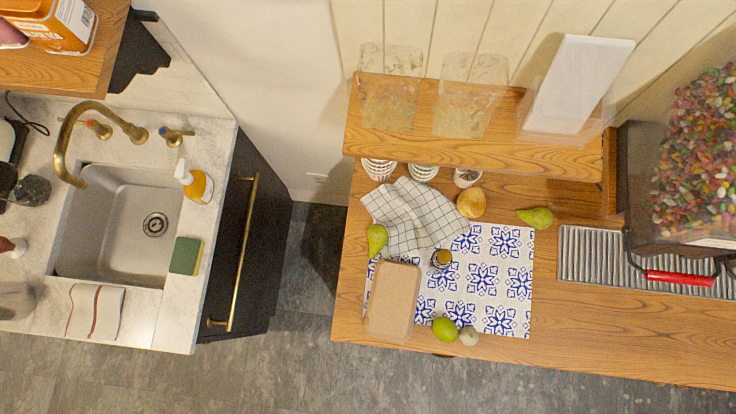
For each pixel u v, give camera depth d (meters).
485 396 1.999
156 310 1.200
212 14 0.844
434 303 1.227
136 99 1.251
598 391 1.994
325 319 2.084
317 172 1.754
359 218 1.282
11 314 1.151
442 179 1.301
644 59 0.769
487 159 0.872
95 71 0.752
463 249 1.257
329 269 2.133
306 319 2.086
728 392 1.982
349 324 1.221
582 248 1.235
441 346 1.204
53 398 2.036
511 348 1.199
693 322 1.203
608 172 0.997
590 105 0.796
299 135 1.394
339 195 2.039
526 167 0.867
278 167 1.751
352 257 1.259
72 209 1.304
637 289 1.209
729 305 1.211
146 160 1.290
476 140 0.881
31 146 1.307
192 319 1.193
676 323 1.204
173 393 2.030
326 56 0.938
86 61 0.756
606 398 1.987
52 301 1.211
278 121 1.306
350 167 1.643
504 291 1.230
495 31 0.744
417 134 0.886
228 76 1.075
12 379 2.057
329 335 2.069
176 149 1.296
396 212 1.271
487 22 0.723
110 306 1.186
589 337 1.201
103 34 0.767
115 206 1.467
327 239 2.163
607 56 0.699
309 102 1.159
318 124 1.292
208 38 0.925
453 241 1.262
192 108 1.265
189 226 1.247
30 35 0.713
